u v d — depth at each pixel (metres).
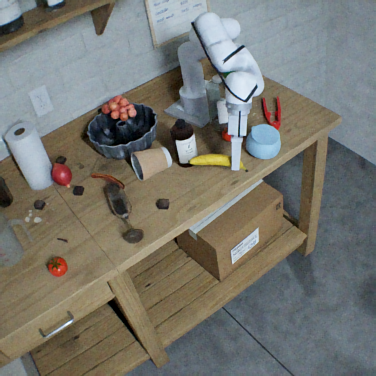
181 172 1.443
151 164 1.386
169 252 2.070
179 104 1.699
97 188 1.445
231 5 1.781
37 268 1.230
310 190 1.817
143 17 1.558
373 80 2.202
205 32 1.203
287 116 1.585
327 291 1.985
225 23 1.296
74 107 1.591
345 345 1.761
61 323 1.247
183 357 1.854
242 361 1.799
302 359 1.755
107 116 1.626
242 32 1.909
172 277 1.964
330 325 1.851
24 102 1.445
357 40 2.138
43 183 1.469
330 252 2.146
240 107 1.205
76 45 1.453
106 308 1.885
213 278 1.929
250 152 1.429
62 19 1.145
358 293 1.942
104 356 1.708
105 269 1.199
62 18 1.144
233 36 1.324
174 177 1.431
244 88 1.179
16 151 1.354
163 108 1.730
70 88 1.540
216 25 1.195
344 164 2.587
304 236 2.020
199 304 1.842
